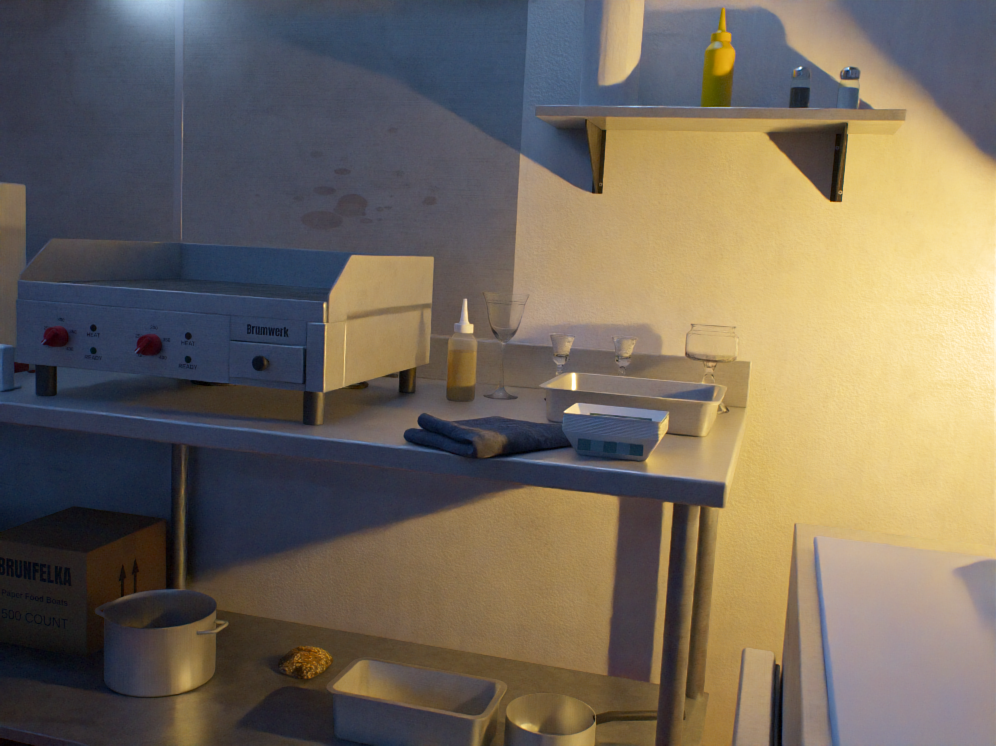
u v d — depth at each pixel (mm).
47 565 2180
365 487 2406
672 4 2085
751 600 2173
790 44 2029
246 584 2530
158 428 1639
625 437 1479
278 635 2357
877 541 1178
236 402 1835
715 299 2125
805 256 2065
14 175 2593
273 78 2357
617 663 2275
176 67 2425
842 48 2002
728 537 2172
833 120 1837
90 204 2537
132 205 2503
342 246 2354
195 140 2433
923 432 2037
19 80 2557
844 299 2052
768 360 2108
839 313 2058
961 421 2014
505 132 2213
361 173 2320
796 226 2063
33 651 2198
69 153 2539
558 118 2008
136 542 2323
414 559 2390
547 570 2298
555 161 2190
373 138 2303
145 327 1695
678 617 1478
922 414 2034
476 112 2227
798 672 800
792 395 2102
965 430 2014
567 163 2183
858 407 2067
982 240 1968
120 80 2474
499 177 2228
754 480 2143
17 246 2278
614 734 1957
